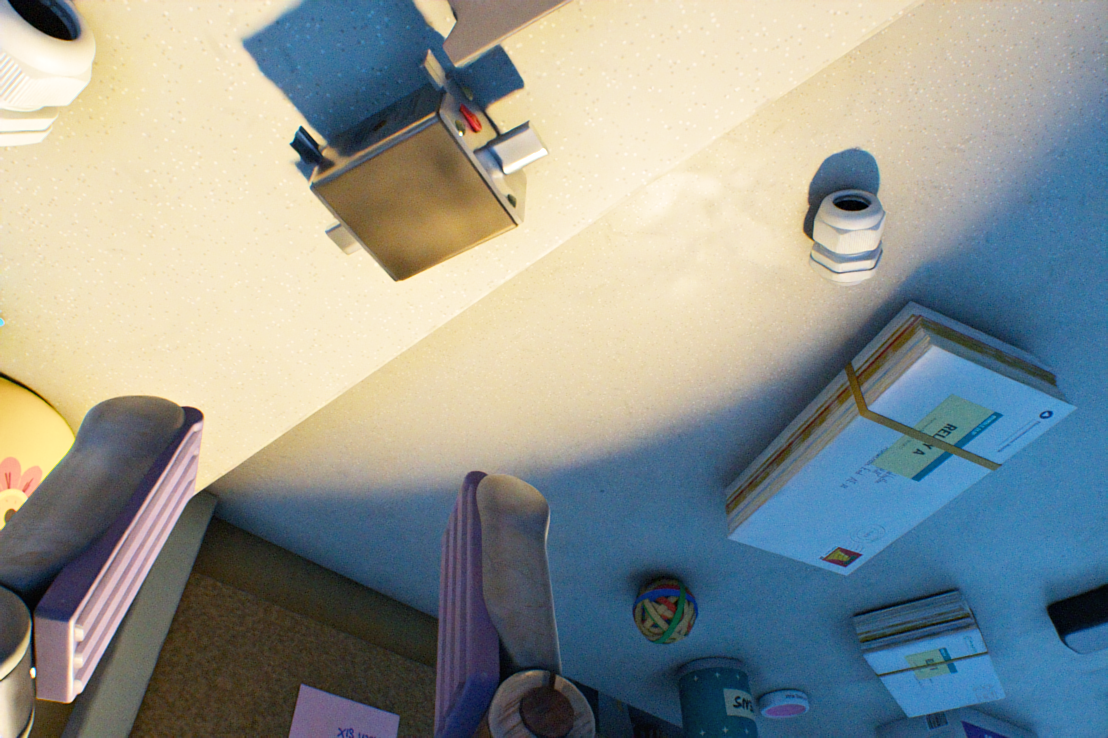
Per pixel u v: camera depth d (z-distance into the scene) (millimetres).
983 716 976
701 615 741
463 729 85
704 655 815
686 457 548
